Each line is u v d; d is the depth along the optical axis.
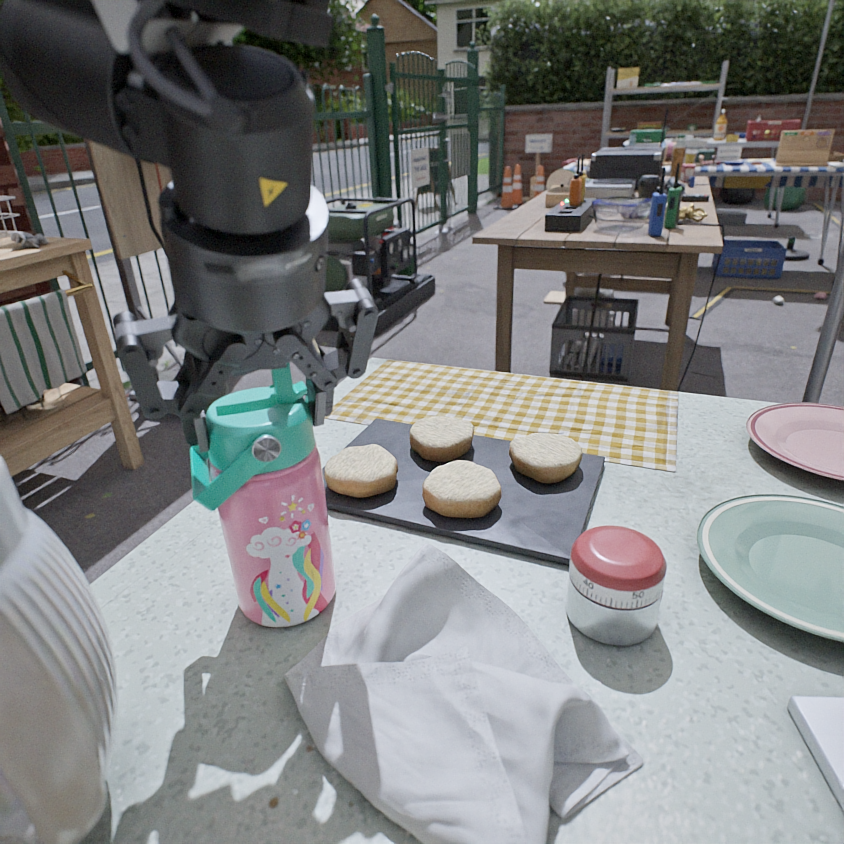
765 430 0.641
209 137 0.223
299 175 0.250
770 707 0.365
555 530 0.510
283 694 0.385
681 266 1.787
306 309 0.297
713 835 0.303
